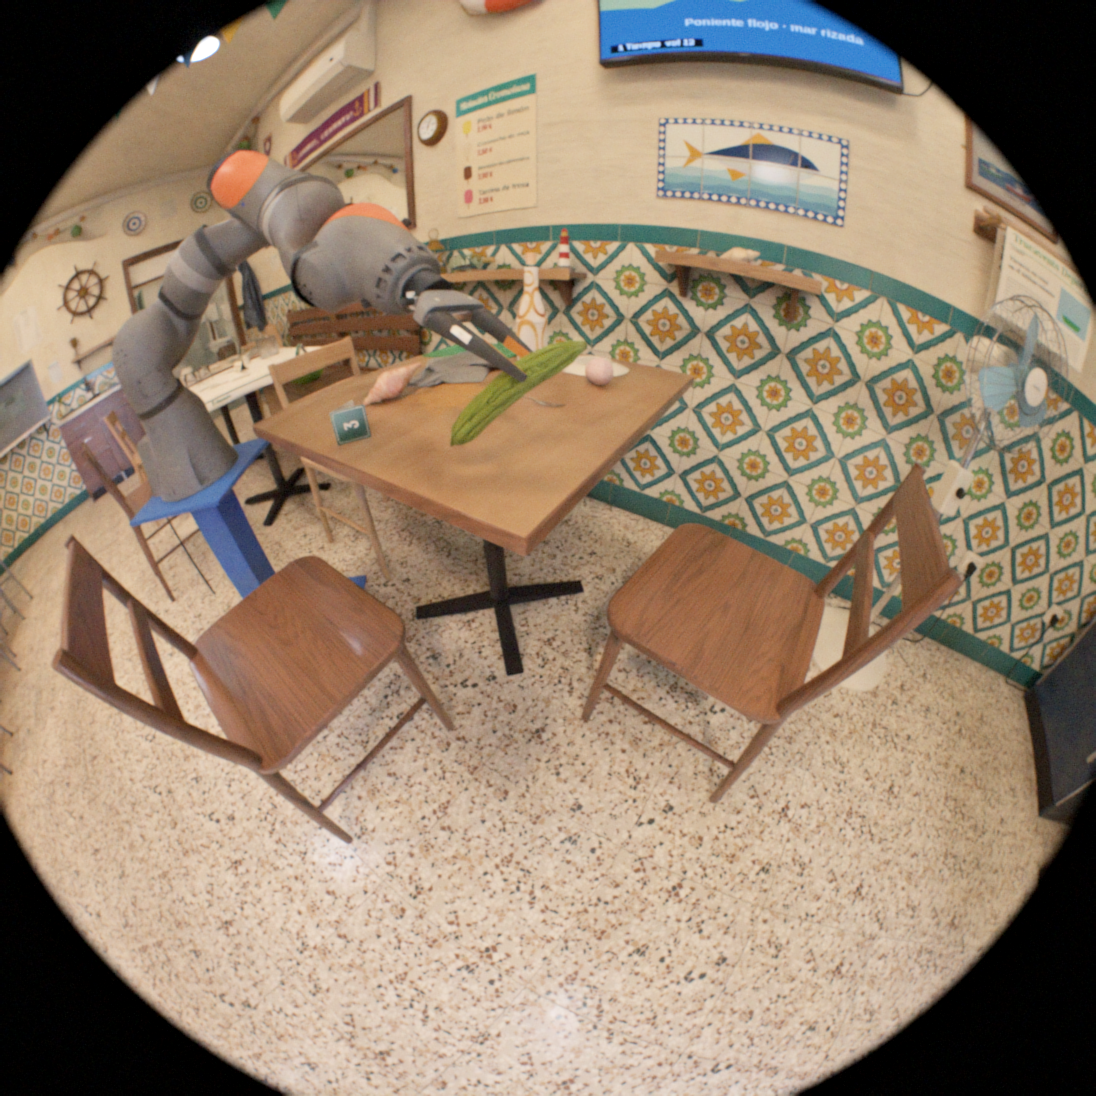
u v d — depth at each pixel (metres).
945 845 0.457
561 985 0.444
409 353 1.900
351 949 0.463
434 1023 0.352
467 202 1.190
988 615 0.808
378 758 0.854
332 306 0.383
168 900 0.385
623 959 0.485
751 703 0.522
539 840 0.716
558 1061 0.289
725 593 0.707
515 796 0.801
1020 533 0.623
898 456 0.875
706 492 1.409
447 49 0.685
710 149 0.677
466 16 0.535
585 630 1.196
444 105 0.904
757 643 0.611
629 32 0.432
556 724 0.953
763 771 0.800
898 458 0.877
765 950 0.438
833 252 0.684
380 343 1.887
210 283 0.450
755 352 1.015
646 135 0.739
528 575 1.386
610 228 1.019
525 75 0.714
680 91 0.578
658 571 0.758
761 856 0.627
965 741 0.678
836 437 0.991
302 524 1.636
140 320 0.402
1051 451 0.439
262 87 0.896
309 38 0.602
